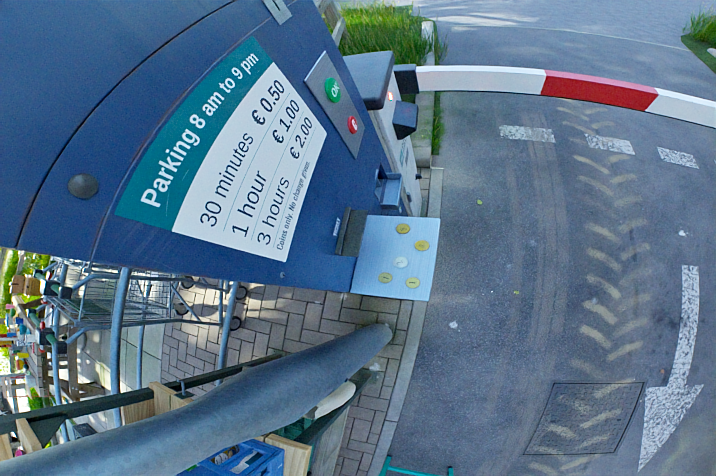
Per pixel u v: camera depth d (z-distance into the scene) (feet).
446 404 3.580
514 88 1.593
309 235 0.917
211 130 0.430
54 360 2.661
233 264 0.579
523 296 3.726
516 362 3.480
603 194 3.655
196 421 0.720
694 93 3.070
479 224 4.205
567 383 3.133
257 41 0.426
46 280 1.995
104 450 0.375
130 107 0.261
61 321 7.846
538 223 3.921
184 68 0.309
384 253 1.424
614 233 3.468
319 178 0.915
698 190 2.938
